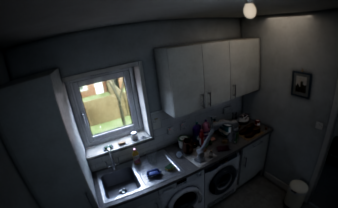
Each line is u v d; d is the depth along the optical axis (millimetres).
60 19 846
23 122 1062
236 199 2336
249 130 2366
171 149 2267
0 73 1206
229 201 2329
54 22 879
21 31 840
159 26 1906
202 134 2162
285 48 1877
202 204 2189
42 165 1186
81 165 1407
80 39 1603
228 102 2642
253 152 2320
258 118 2547
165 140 2320
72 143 1314
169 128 2283
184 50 1740
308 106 1776
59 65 1580
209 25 2172
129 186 1959
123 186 1966
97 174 1935
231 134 1961
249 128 2362
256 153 2367
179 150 2224
